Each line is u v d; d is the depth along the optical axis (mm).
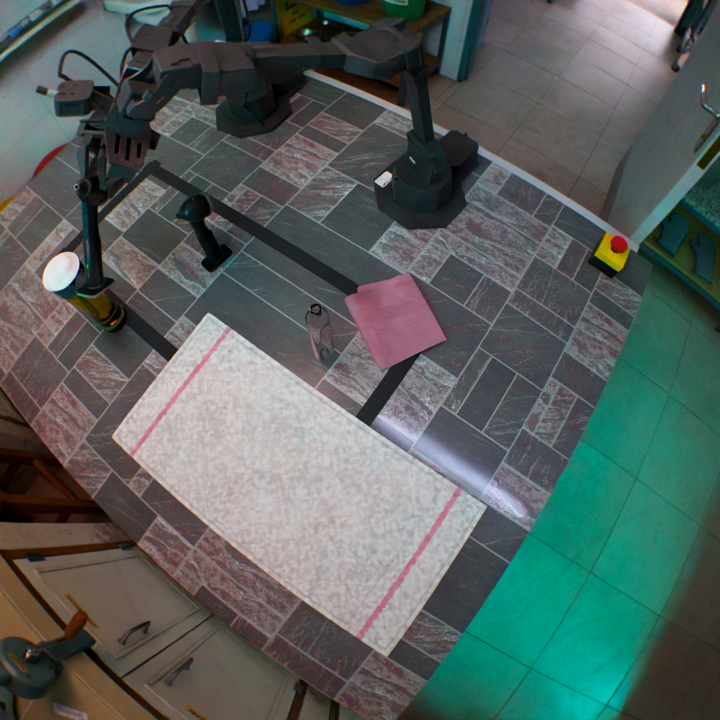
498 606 1299
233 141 1001
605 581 1316
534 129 2004
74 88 386
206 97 435
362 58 499
